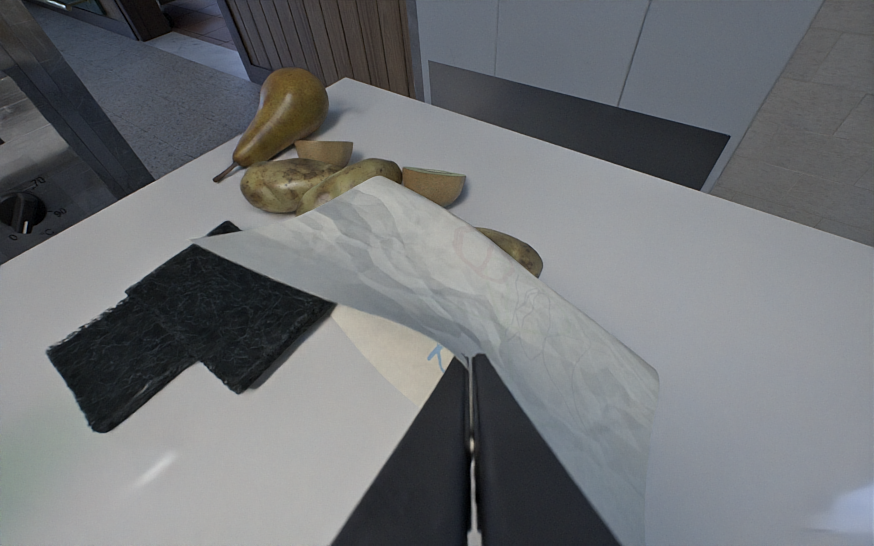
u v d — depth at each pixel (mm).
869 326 268
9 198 407
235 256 134
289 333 274
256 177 351
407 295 172
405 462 77
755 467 218
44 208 434
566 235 342
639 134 1044
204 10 3270
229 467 237
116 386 267
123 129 2027
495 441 82
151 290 309
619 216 352
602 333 235
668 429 234
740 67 829
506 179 398
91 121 607
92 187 470
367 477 229
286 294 298
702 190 1039
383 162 337
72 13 3323
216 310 292
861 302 280
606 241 334
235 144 478
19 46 517
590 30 957
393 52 1528
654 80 942
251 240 154
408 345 271
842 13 779
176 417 260
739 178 1082
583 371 207
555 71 1074
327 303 292
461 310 191
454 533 61
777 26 756
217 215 393
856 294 284
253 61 2160
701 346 267
